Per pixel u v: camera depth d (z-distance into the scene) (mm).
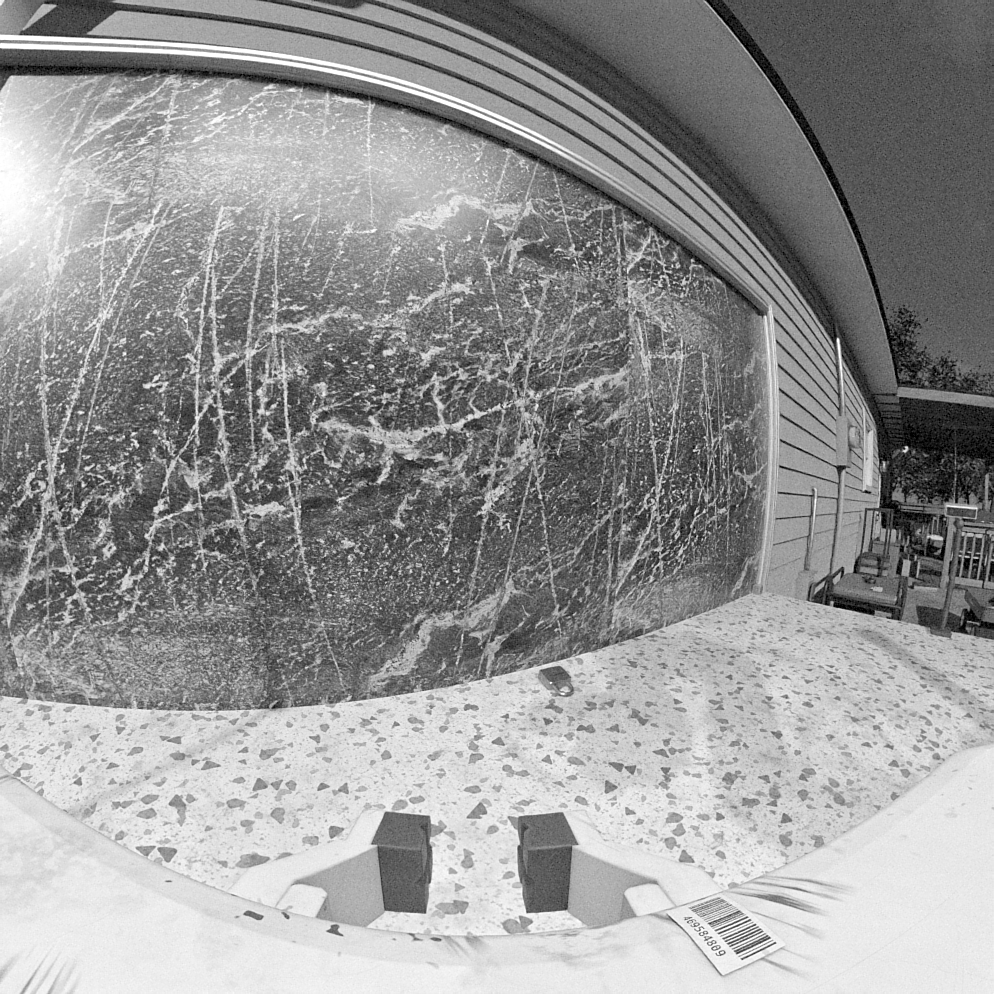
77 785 152
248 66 258
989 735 188
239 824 205
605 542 654
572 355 591
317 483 416
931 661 417
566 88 715
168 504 327
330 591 430
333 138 363
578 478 612
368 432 443
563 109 711
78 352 247
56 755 166
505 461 542
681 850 219
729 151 1121
